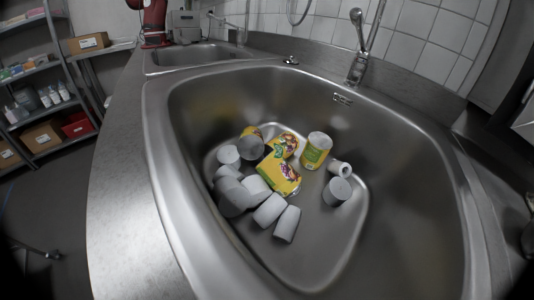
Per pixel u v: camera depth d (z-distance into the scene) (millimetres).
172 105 213
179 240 59
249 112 474
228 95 378
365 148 353
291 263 203
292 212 260
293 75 453
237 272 53
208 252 59
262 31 685
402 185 228
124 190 74
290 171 307
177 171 99
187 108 283
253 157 365
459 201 86
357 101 340
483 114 183
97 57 870
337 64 472
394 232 159
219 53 792
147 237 56
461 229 63
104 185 70
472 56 174
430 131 220
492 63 132
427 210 126
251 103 460
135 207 68
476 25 142
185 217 72
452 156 154
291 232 228
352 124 368
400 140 269
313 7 453
